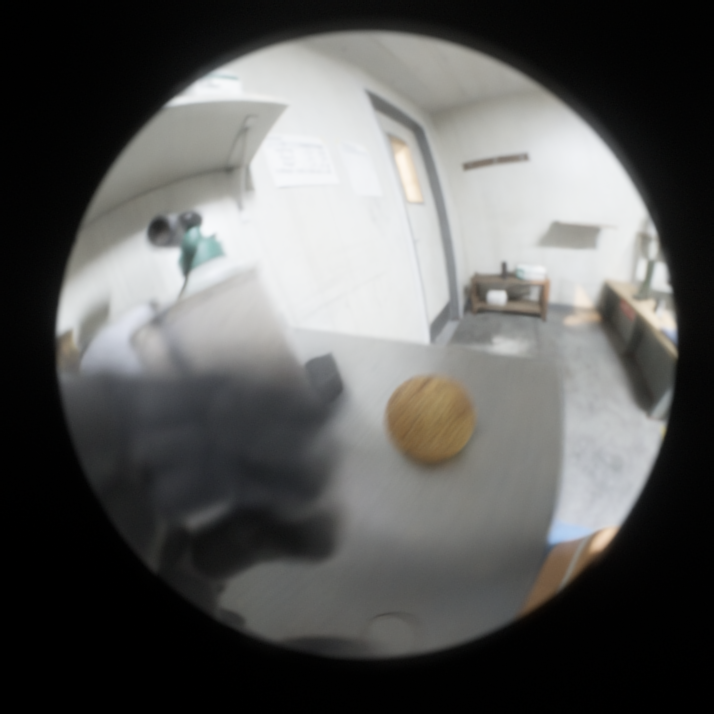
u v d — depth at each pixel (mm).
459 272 1849
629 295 604
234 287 83
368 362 246
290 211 478
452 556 59
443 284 1760
